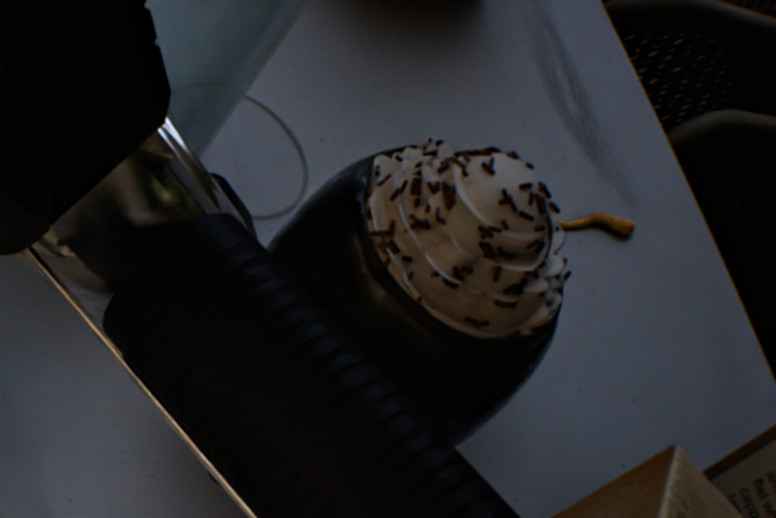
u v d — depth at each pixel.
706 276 0.653
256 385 0.130
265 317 0.132
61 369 0.479
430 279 0.429
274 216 0.555
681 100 1.024
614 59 0.714
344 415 0.126
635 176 0.669
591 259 0.623
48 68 0.108
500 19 0.689
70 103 0.112
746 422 0.612
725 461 0.488
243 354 0.131
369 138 0.602
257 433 0.128
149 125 0.123
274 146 0.576
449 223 0.428
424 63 0.645
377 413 0.125
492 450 0.540
